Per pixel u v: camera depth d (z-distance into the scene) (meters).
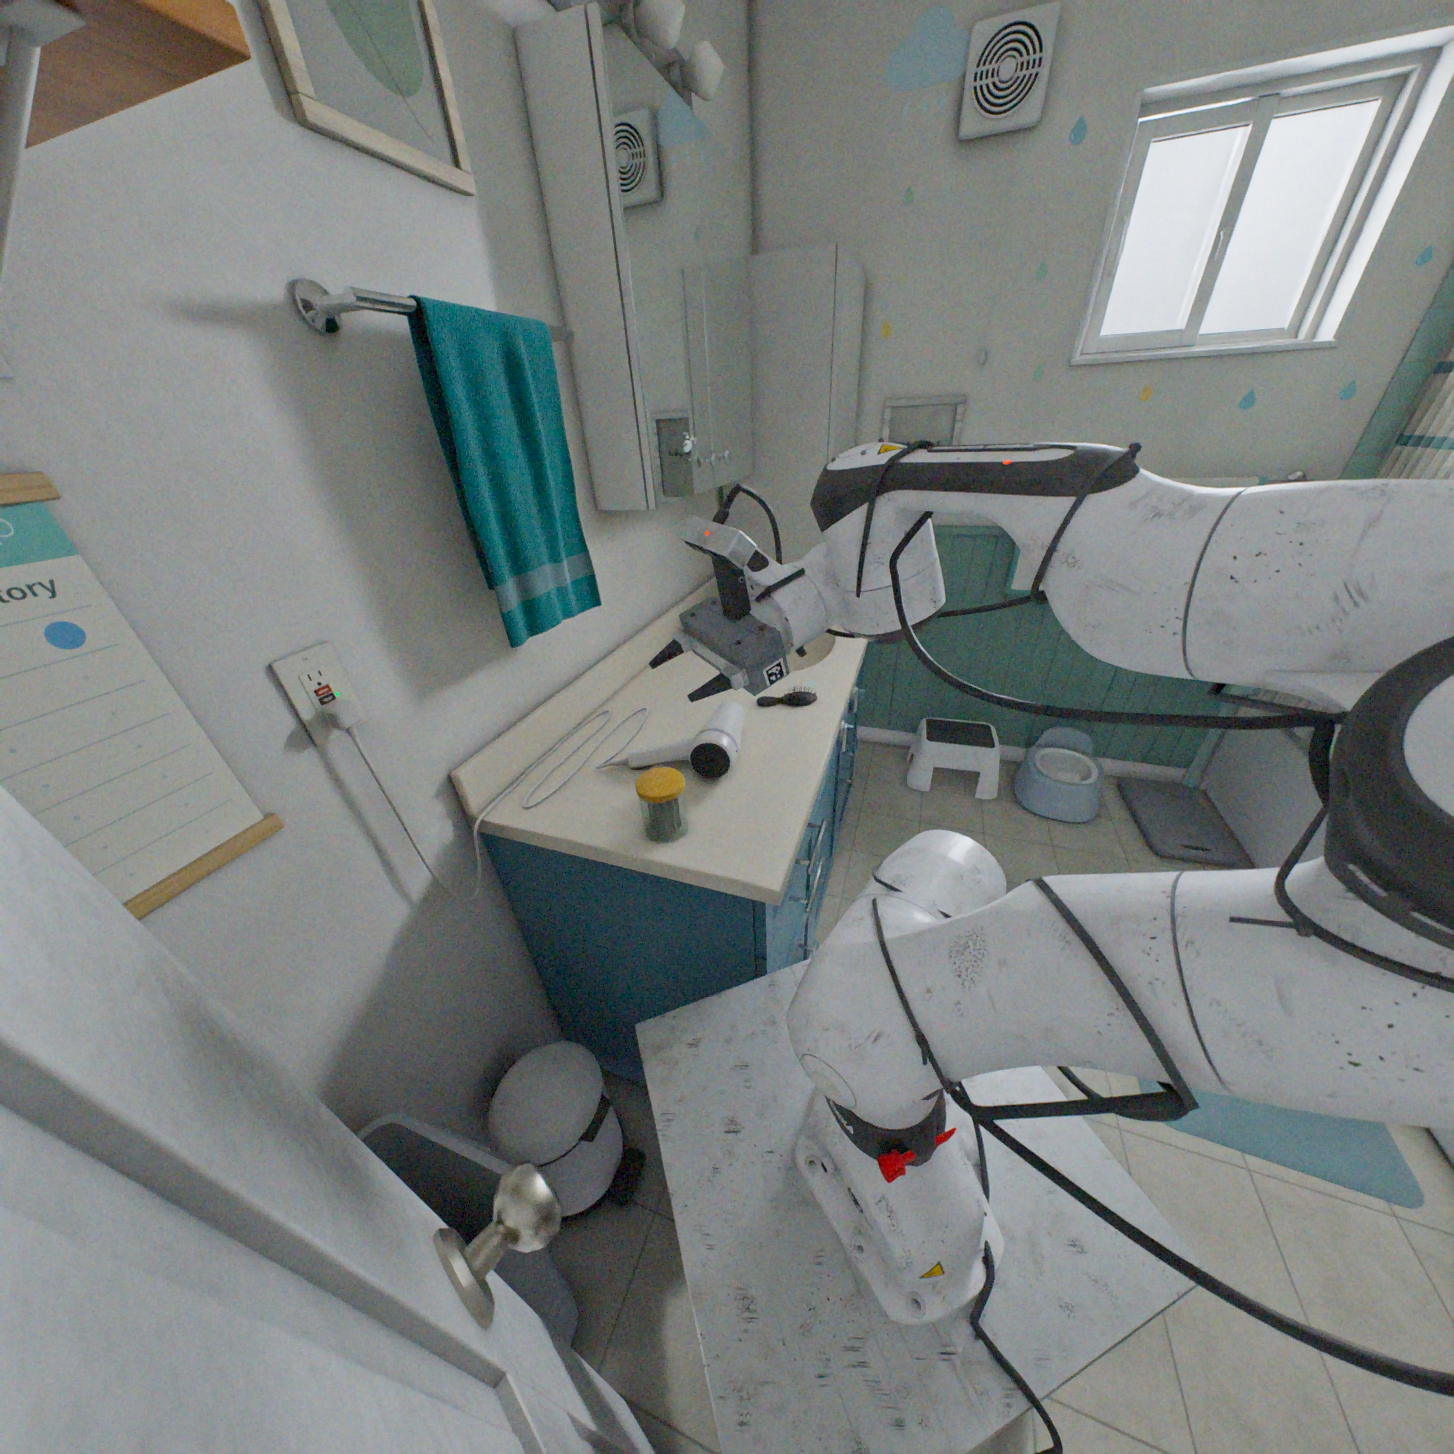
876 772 2.300
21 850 0.157
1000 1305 0.475
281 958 0.631
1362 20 1.145
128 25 0.255
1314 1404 0.823
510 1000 1.055
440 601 0.771
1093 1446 0.800
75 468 0.427
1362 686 0.242
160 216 0.452
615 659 1.210
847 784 1.931
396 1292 0.223
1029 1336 0.459
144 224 0.444
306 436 0.579
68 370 0.417
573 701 1.079
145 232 0.446
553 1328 0.828
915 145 1.461
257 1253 0.167
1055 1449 0.415
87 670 0.445
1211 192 1.405
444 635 0.786
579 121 0.780
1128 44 1.260
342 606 0.641
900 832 1.970
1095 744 2.154
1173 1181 1.064
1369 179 1.309
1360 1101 0.211
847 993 0.342
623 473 1.038
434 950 0.852
